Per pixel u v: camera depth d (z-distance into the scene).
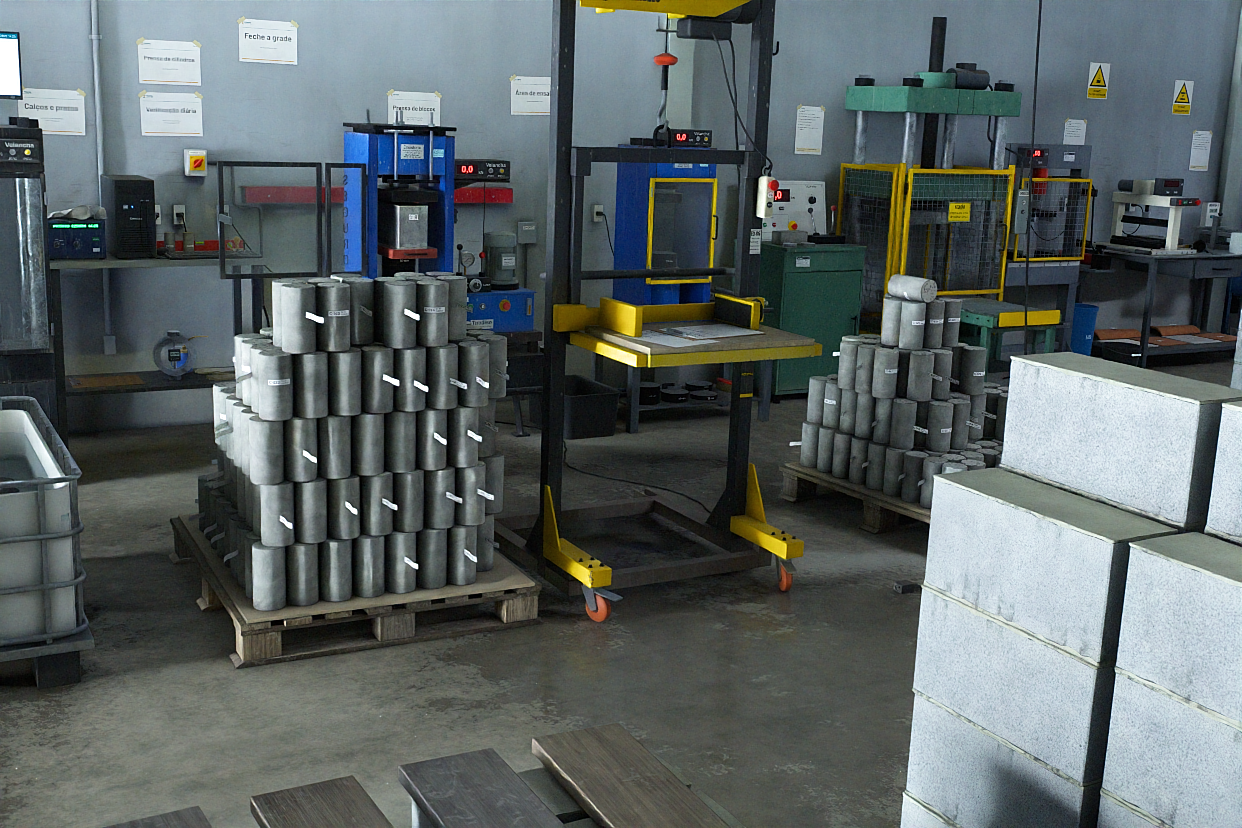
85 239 6.418
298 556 4.298
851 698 4.189
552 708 4.043
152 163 6.947
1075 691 2.108
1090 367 2.309
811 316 8.362
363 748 3.750
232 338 7.323
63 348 6.414
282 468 4.239
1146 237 9.989
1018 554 2.196
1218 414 2.086
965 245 9.253
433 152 6.410
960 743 2.350
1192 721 1.945
